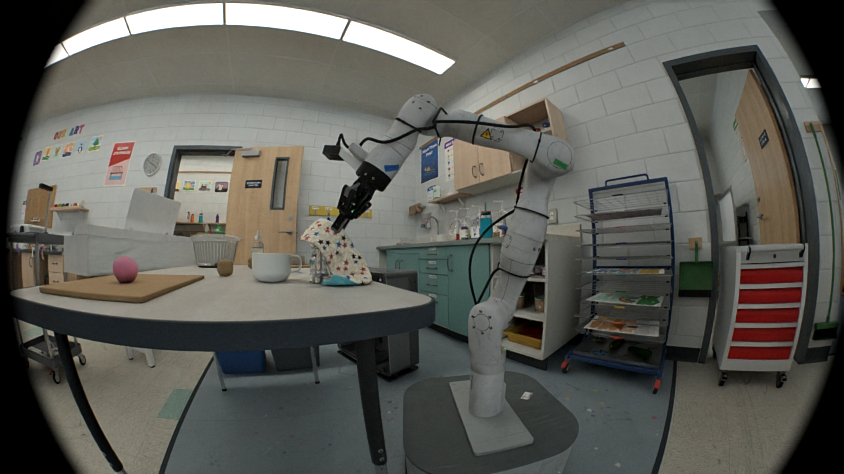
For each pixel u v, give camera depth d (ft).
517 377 2.417
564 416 1.537
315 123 9.045
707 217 2.519
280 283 1.429
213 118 6.347
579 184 5.160
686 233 2.959
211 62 4.481
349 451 2.093
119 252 1.779
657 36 2.409
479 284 5.422
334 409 2.971
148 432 0.871
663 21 2.040
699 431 0.971
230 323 0.523
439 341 6.275
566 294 4.524
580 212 5.177
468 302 5.712
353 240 10.027
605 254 4.623
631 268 3.875
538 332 5.169
